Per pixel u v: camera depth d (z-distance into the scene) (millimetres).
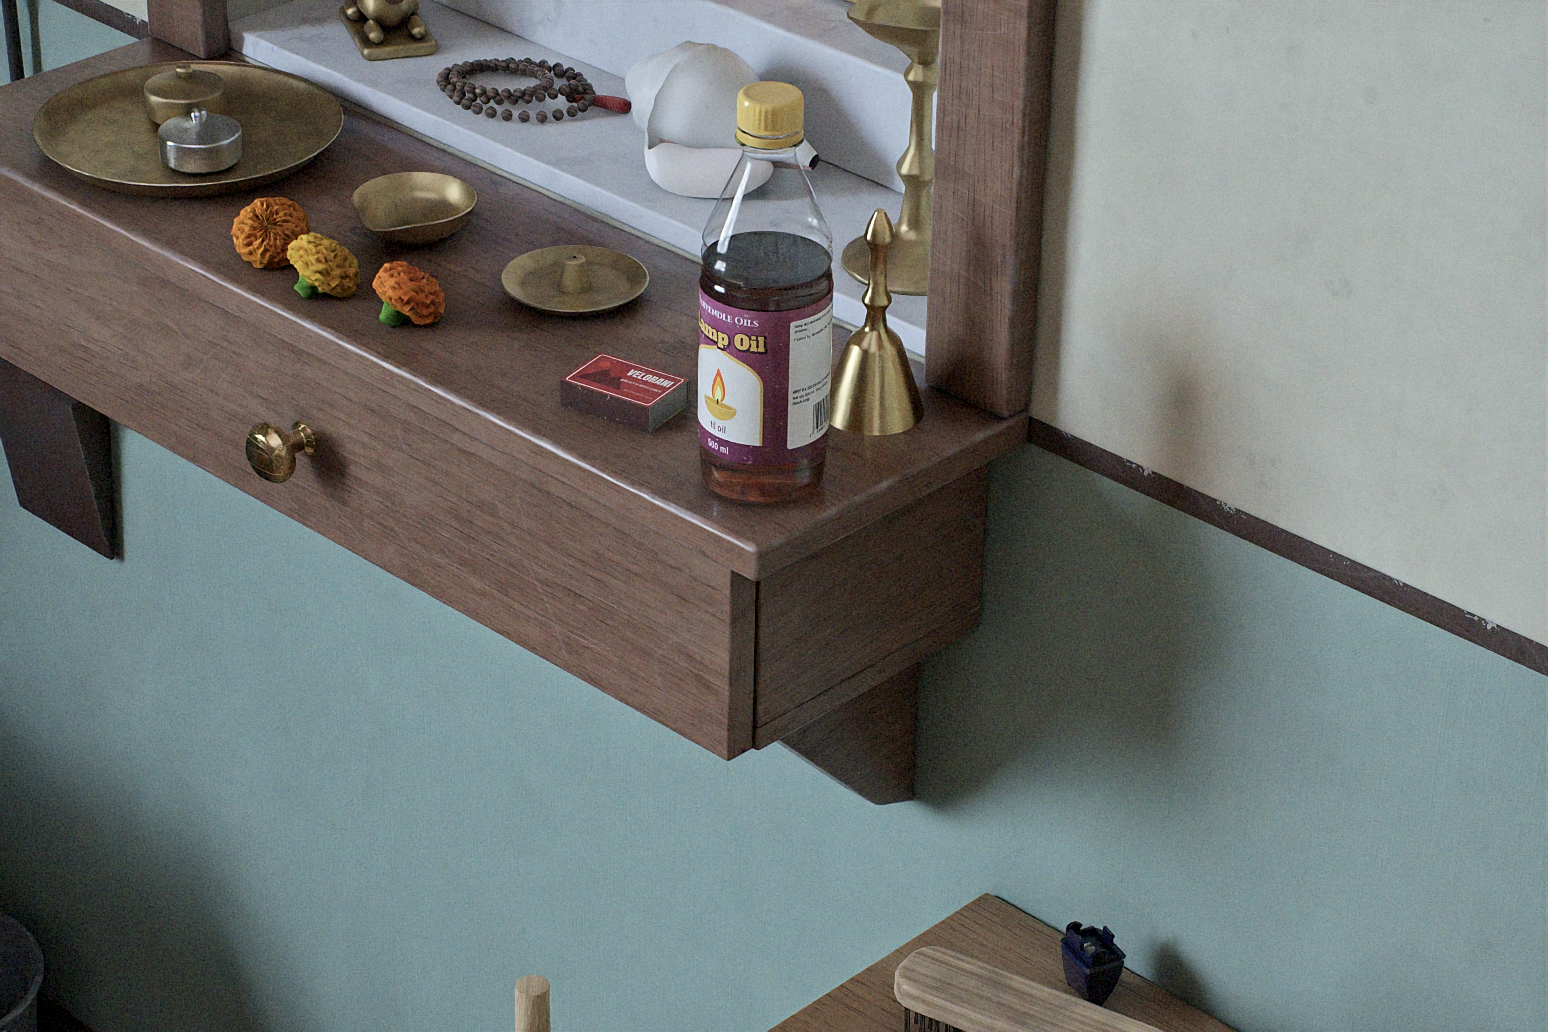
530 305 1867
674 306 1887
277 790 2440
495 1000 2340
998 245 1743
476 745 2252
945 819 1957
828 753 1891
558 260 1923
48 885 2723
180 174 2011
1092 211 1722
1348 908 1766
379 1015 2450
